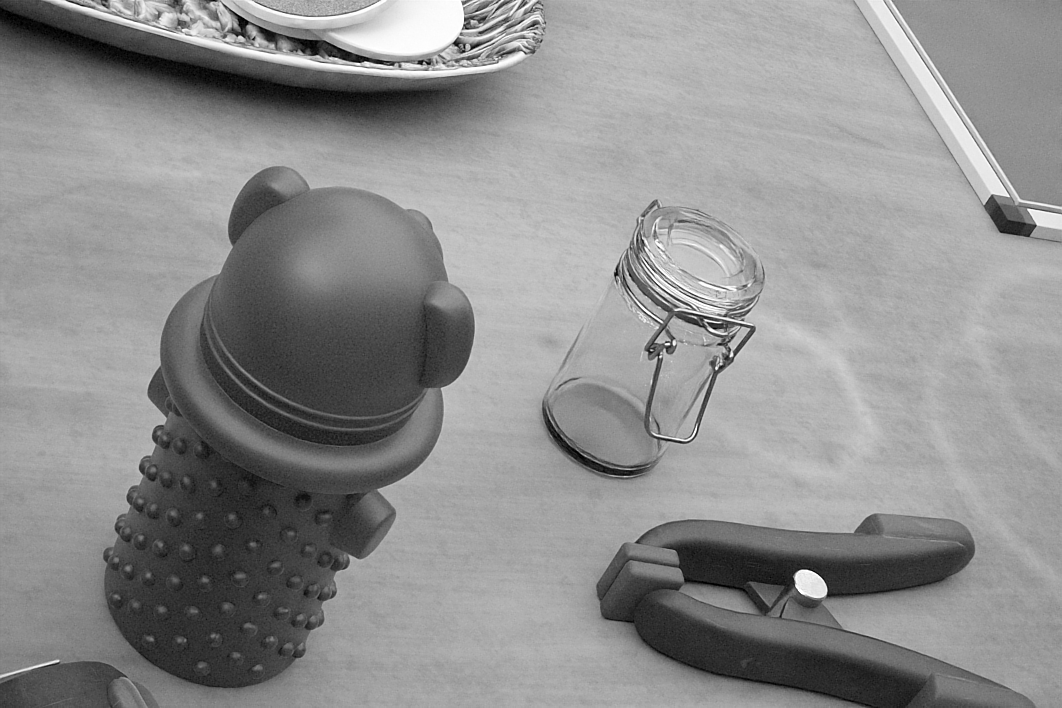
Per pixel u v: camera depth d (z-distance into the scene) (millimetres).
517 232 765
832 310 814
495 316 722
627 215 804
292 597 532
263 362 477
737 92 916
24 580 549
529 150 811
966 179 946
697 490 696
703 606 620
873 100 967
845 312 817
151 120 726
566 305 744
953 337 837
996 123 998
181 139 725
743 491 706
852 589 680
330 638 580
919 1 1078
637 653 626
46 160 685
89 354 625
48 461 585
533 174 799
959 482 762
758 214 845
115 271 658
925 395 796
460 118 808
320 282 469
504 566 631
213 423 483
